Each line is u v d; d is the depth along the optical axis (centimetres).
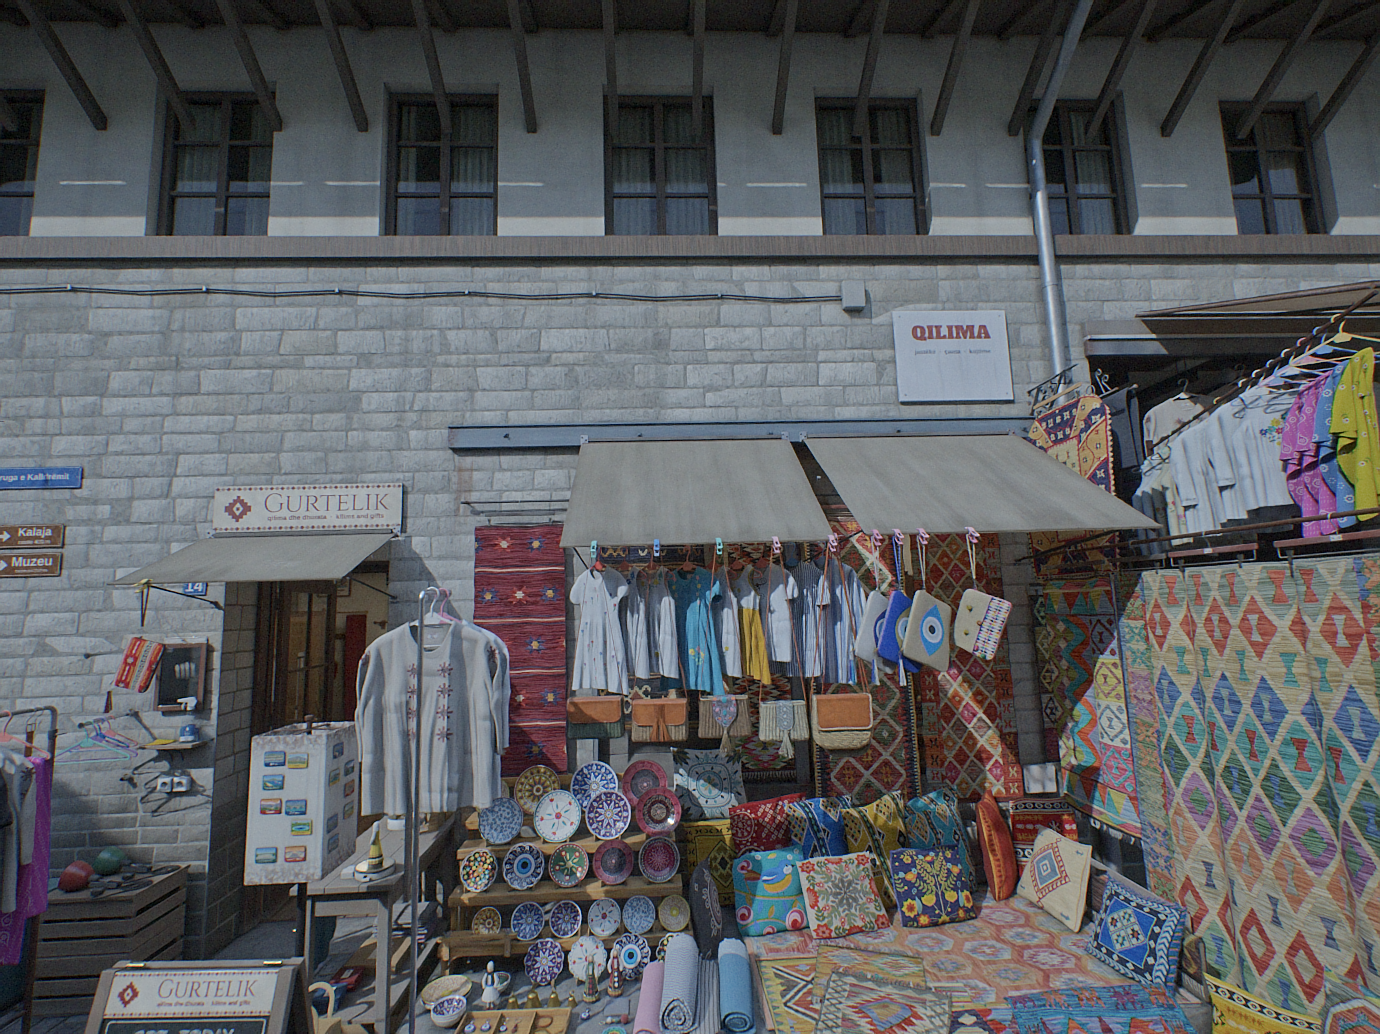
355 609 881.0
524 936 282.5
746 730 273.8
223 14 361.7
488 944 278.2
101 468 375.6
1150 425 431.6
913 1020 236.9
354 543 355.1
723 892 333.5
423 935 317.3
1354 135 444.4
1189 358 435.7
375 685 223.4
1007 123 433.0
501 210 408.0
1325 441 296.0
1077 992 245.9
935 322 409.0
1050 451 376.0
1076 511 297.5
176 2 391.0
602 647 302.9
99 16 398.8
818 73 431.3
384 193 413.2
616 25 416.3
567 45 425.3
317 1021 242.8
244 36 372.3
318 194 403.7
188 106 400.5
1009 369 407.2
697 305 405.8
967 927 306.3
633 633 302.0
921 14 417.5
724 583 306.0
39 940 304.9
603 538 290.6
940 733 373.1
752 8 409.7
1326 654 216.1
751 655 301.1
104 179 398.4
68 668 360.2
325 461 382.1
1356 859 207.9
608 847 306.6
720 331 404.1
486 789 220.9
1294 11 416.6
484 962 289.6
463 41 422.2
